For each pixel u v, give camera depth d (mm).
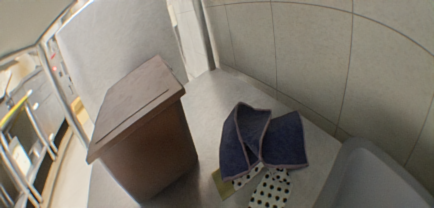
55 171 885
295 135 264
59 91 333
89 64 500
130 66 605
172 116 252
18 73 888
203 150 348
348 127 219
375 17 103
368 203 67
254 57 445
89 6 429
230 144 308
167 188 301
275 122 303
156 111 226
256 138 268
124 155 229
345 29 168
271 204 212
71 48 433
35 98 865
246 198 238
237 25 453
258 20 365
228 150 306
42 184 797
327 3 182
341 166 77
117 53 557
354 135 206
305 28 250
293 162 240
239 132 300
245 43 456
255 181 254
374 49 123
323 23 207
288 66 336
